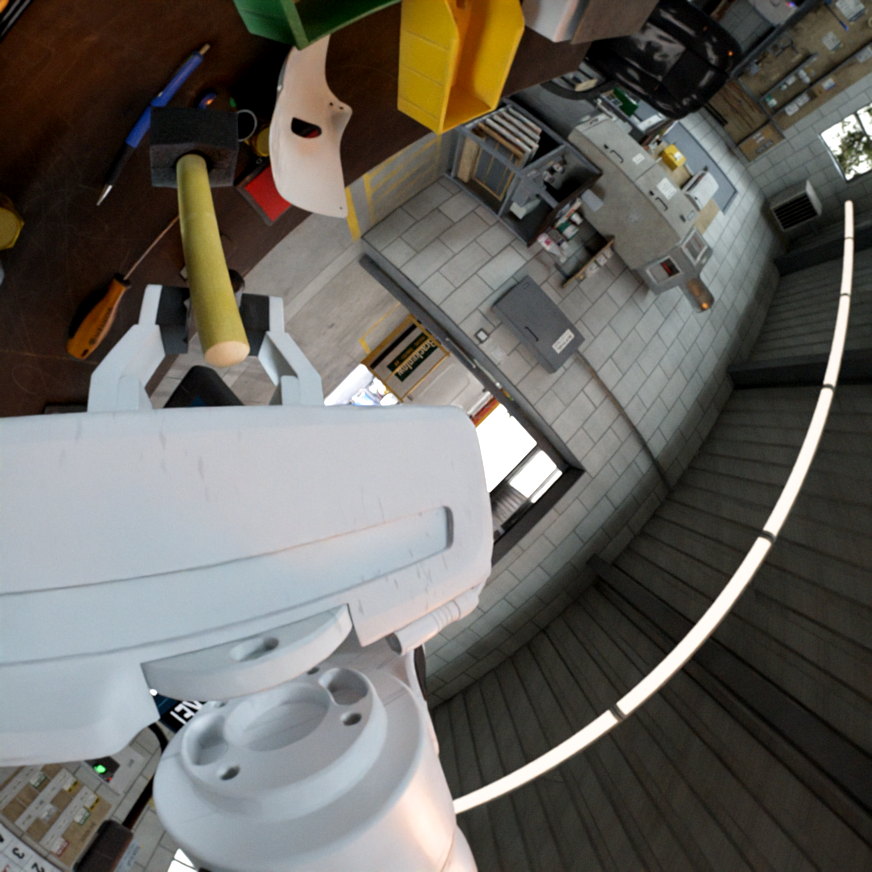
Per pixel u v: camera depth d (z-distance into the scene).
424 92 0.201
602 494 2.091
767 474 1.353
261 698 0.069
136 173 0.118
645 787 0.667
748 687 0.601
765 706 0.479
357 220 1.651
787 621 0.720
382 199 1.630
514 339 1.964
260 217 0.259
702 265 1.435
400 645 0.087
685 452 2.122
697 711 0.800
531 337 1.850
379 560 0.082
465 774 1.395
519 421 2.251
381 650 0.111
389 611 0.076
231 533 0.058
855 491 0.680
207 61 0.084
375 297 3.020
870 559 0.456
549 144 1.486
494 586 2.096
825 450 0.982
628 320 2.001
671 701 0.966
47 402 0.170
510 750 1.377
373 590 0.075
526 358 1.979
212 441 0.060
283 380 0.083
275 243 0.317
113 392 0.052
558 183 1.745
